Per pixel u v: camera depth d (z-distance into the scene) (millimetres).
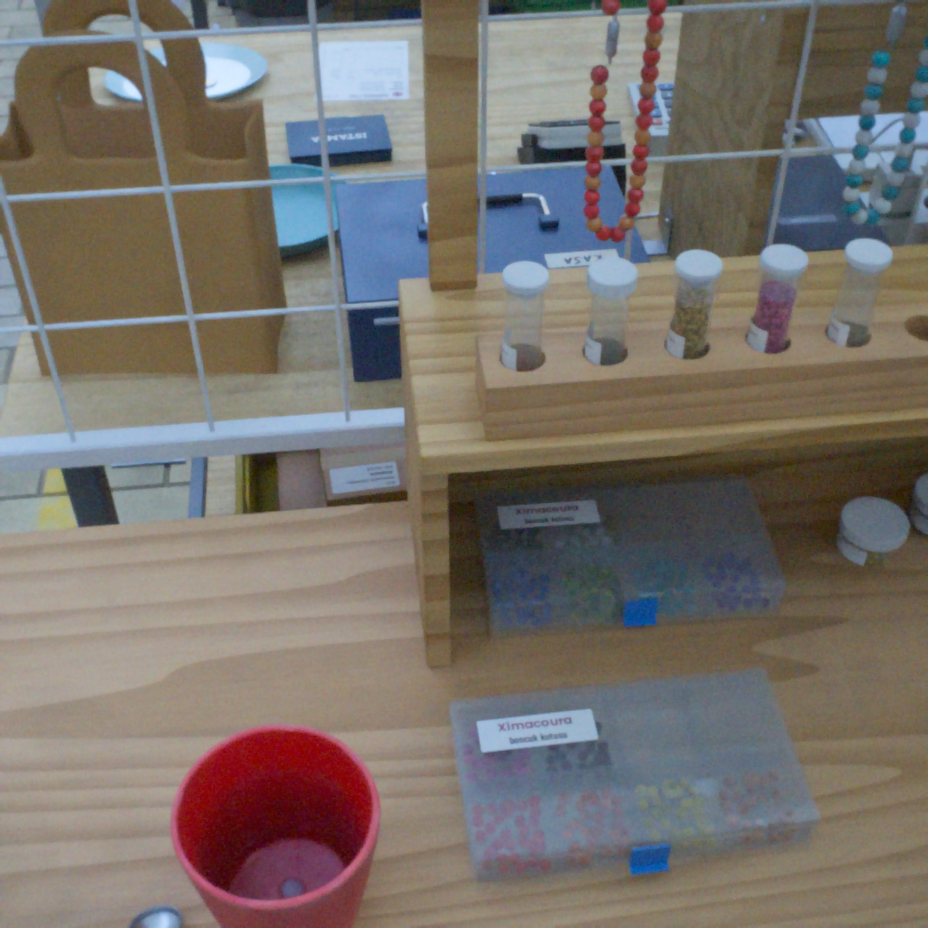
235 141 1014
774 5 759
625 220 712
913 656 842
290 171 1263
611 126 1186
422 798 764
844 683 826
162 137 915
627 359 691
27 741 794
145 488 2047
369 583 890
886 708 811
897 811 757
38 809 759
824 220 1060
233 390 1045
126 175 938
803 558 907
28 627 862
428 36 687
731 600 864
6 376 2257
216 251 984
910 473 971
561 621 864
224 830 702
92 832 748
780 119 891
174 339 1042
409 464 859
